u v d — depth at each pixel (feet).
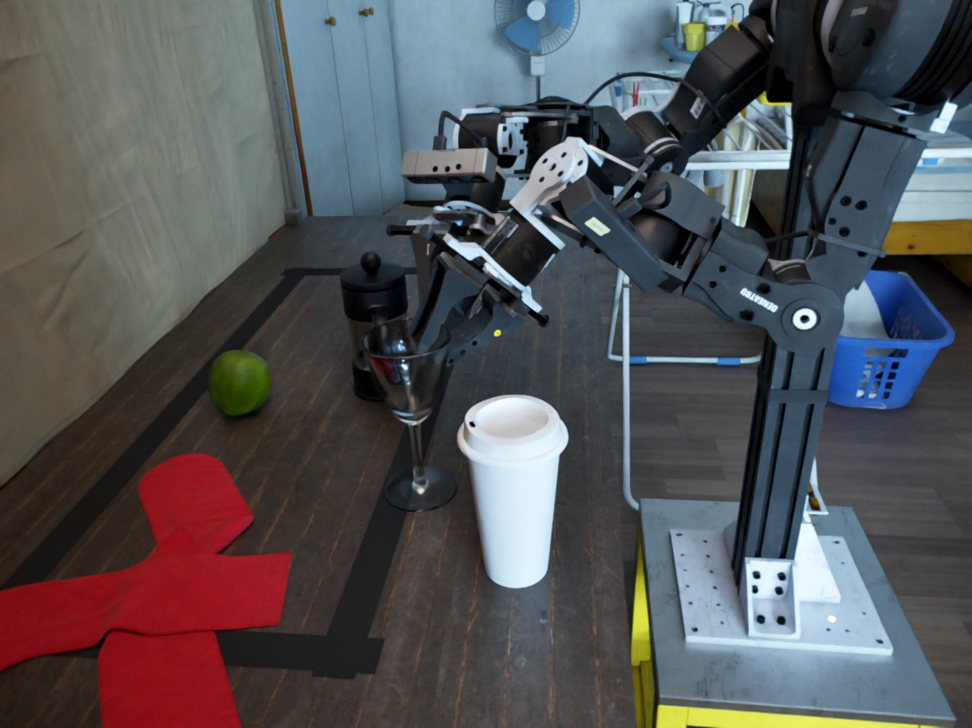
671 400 7.710
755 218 12.784
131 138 3.298
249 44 4.510
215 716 1.725
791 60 2.270
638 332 9.129
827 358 2.679
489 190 2.463
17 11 2.615
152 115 3.460
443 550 2.187
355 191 10.713
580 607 1.974
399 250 4.507
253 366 2.813
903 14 1.662
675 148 2.802
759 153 3.217
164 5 3.556
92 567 2.189
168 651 1.894
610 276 10.760
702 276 2.026
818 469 6.594
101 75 3.097
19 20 2.624
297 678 1.815
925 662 2.951
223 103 4.164
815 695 2.840
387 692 1.769
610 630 1.903
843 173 1.900
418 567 2.130
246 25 4.467
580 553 2.152
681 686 2.897
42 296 2.740
